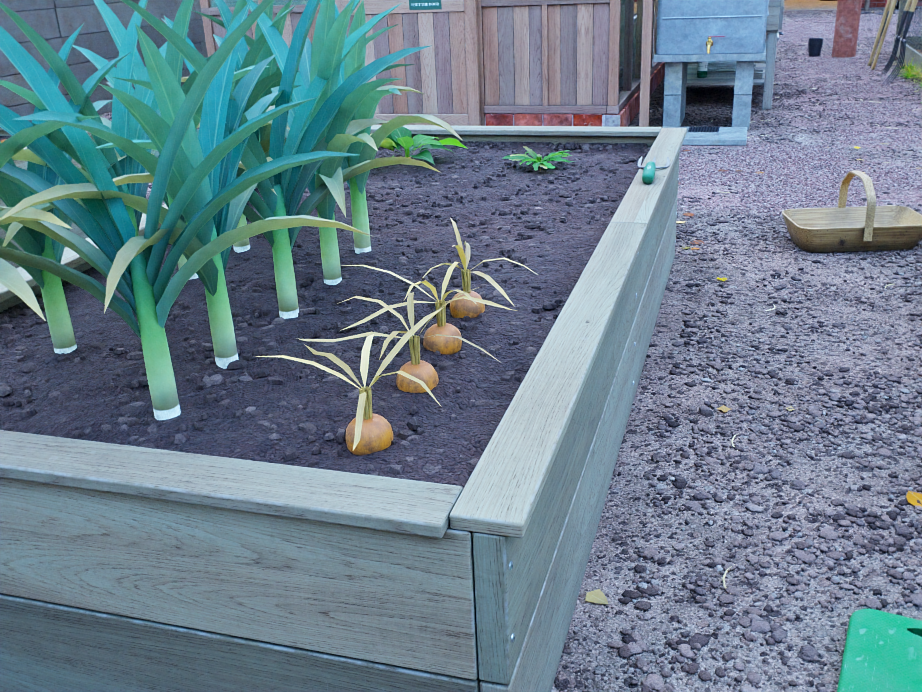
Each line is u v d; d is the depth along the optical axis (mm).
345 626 1106
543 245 2112
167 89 1298
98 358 1619
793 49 9378
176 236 1326
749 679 1366
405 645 1089
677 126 5531
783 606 1517
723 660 1409
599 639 1463
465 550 1010
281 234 1692
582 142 3164
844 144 4930
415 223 2339
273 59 2116
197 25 8384
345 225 1246
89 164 1263
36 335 1733
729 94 6770
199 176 1255
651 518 1768
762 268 3104
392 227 2314
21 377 1563
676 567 1626
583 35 5283
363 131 1943
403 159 1778
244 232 1262
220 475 1098
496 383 1441
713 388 2272
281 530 1077
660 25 5270
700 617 1501
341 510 1017
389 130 1892
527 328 1639
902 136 5059
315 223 1251
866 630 1414
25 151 1491
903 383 2259
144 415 1395
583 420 1470
